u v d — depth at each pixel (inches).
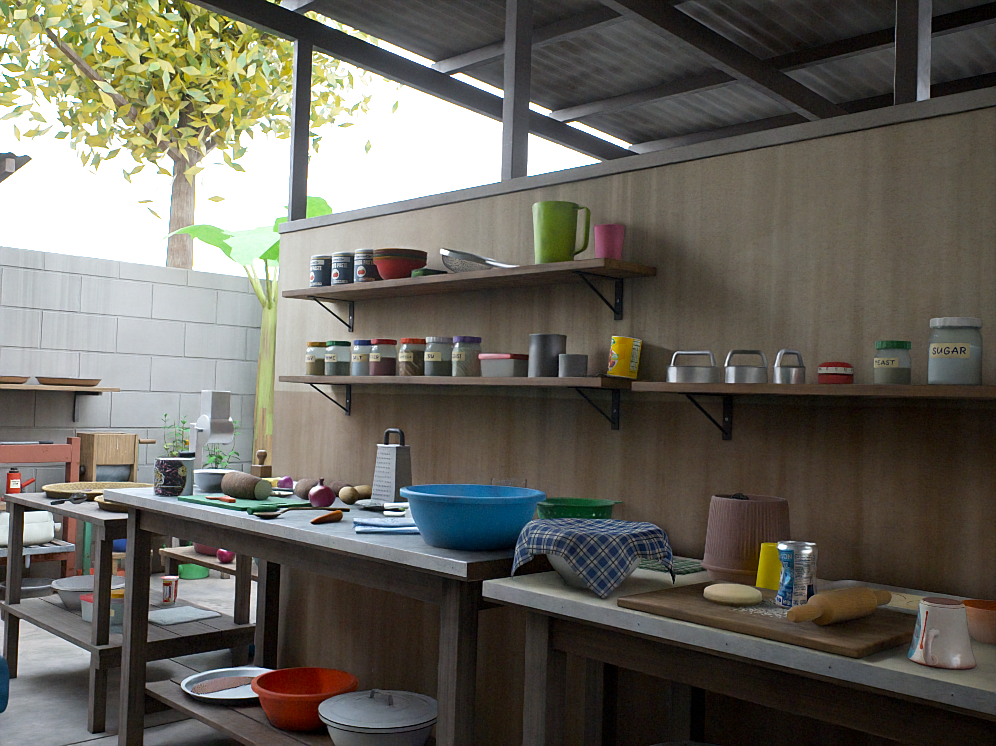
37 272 233.97
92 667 135.44
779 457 89.73
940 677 54.60
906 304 82.12
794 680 62.92
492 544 87.27
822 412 86.97
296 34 150.31
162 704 131.68
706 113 191.15
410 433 126.67
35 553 214.41
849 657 58.31
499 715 113.35
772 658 61.17
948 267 79.83
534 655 77.98
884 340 83.31
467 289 117.82
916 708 57.45
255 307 274.67
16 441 230.75
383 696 110.60
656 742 97.91
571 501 102.09
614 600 73.25
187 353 260.55
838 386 76.86
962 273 79.03
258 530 103.50
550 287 110.54
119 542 222.66
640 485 100.61
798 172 89.59
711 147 95.91
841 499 85.40
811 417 87.69
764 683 64.40
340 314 138.53
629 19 144.90
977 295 78.15
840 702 60.71
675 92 173.60
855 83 170.38
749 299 92.61
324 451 139.87
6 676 17.25
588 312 106.46
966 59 157.62
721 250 94.99
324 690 123.67
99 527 135.75
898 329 82.50
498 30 159.61
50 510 147.15
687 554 96.27
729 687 66.21
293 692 123.23
